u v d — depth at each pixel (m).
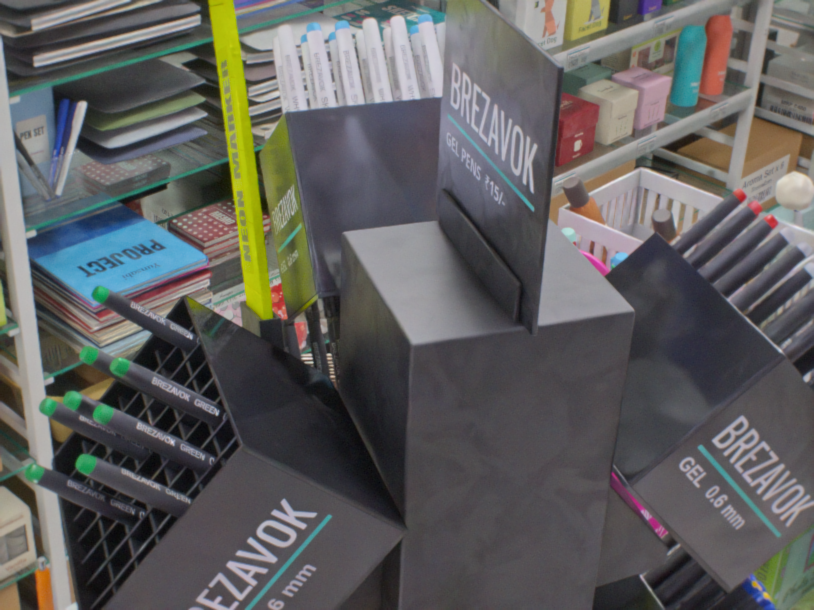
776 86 3.760
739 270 0.704
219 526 0.583
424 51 0.737
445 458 0.621
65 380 2.188
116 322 2.024
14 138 1.848
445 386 0.599
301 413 0.648
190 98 2.098
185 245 2.119
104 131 2.035
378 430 0.652
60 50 1.828
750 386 0.646
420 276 0.634
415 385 0.594
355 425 0.695
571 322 0.605
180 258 2.082
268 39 2.108
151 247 2.110
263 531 0.593
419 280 0.630
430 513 0.636
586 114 2.840
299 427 0.631
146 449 0.637
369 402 0.661
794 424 0.670
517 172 0.580
